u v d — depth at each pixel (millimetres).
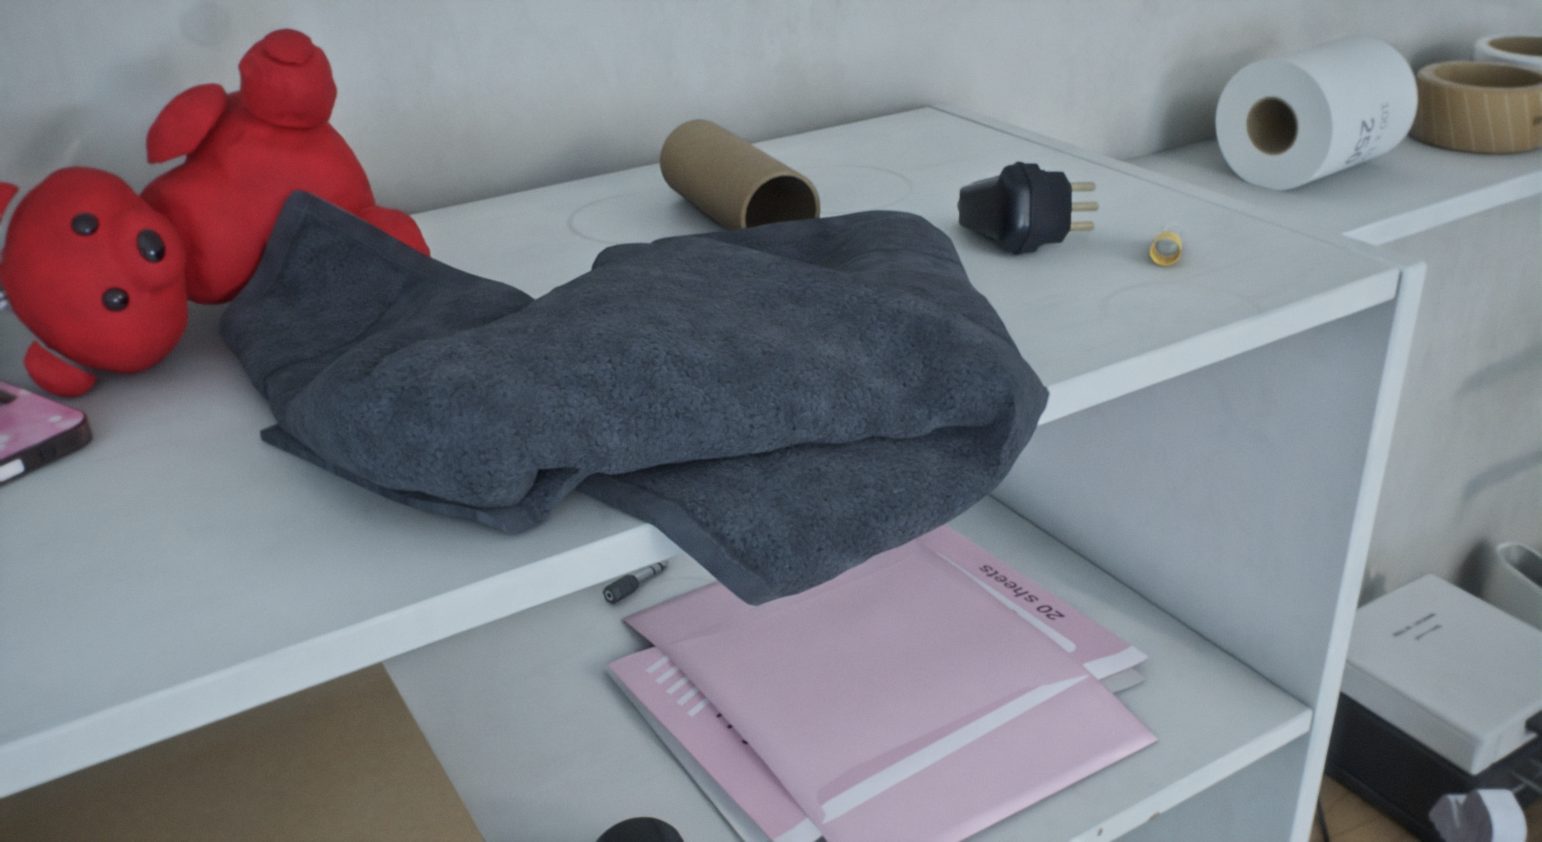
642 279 489
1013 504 921
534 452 413
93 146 646
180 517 453
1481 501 1553
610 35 764
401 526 443
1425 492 1475
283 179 562
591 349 437
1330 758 1366
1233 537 750
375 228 562
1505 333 1433
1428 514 1498
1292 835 776
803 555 441
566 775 706
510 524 431
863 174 757
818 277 502
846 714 718
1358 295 602
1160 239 645
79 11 621
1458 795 1137
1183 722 727
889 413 460
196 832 570
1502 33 1219
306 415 452
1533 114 993
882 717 716
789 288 498
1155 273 615
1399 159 1003
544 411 420
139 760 611
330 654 394
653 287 483
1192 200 701
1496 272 1375
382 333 485
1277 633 742
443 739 734
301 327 553
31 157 634
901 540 453
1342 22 1096
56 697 371
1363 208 912
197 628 397
